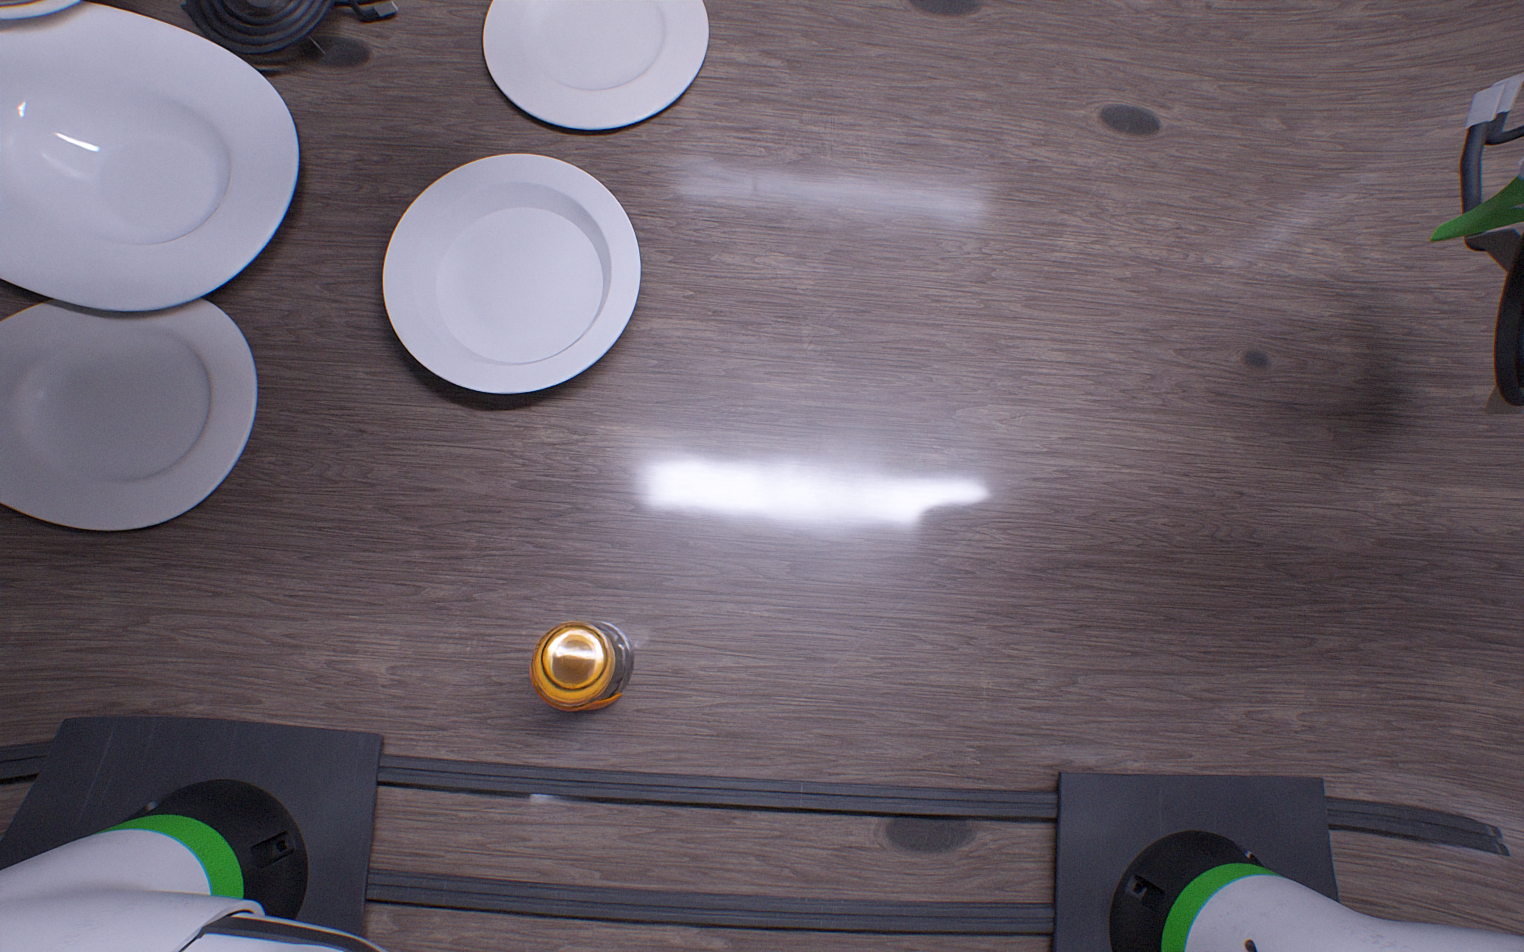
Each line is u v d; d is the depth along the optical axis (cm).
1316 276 80.3
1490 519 76.5
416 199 71.4
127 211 73.5
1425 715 72.6
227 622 68.2
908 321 76.7
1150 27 84.7
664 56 78.5
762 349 75.4
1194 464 75.8
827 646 70.8
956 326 76.9
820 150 79.5
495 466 72.0
